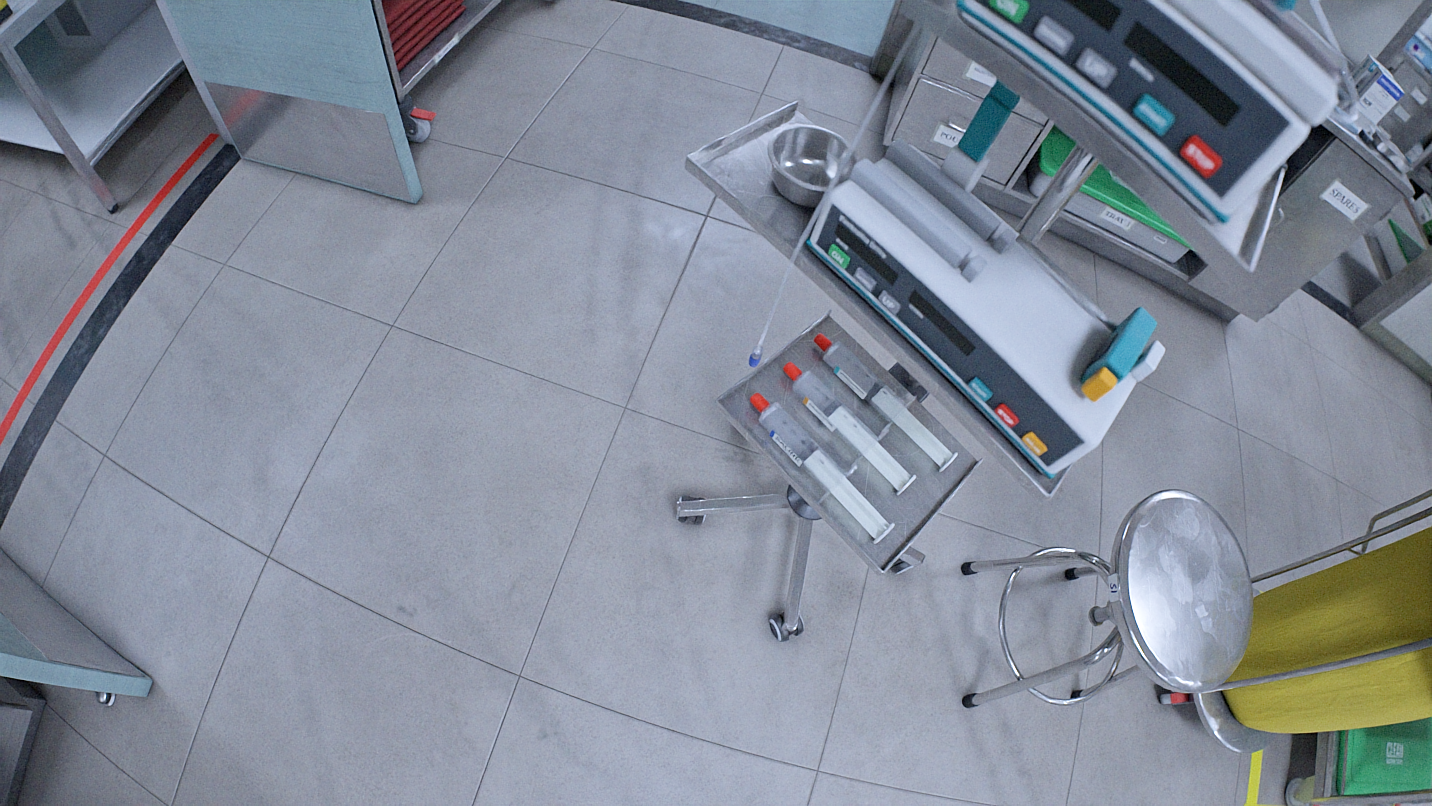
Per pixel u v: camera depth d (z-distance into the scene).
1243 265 0.251
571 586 1.209
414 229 1.533
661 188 1.692
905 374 0.801
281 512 1.174
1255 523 1.491
